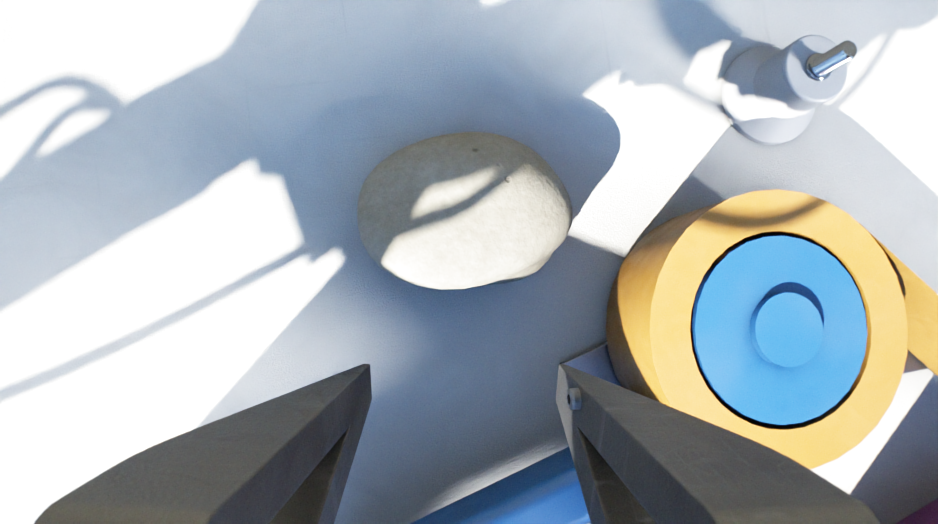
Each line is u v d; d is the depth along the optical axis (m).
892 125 0.304
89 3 0.255
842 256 0.237
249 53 0.263
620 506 0.113
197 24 0.260
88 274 0.249
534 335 0.273
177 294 0.253
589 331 0.277
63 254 0.248
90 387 0.246
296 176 0.262
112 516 0.069
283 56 0.264
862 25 0.305
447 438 0.265
